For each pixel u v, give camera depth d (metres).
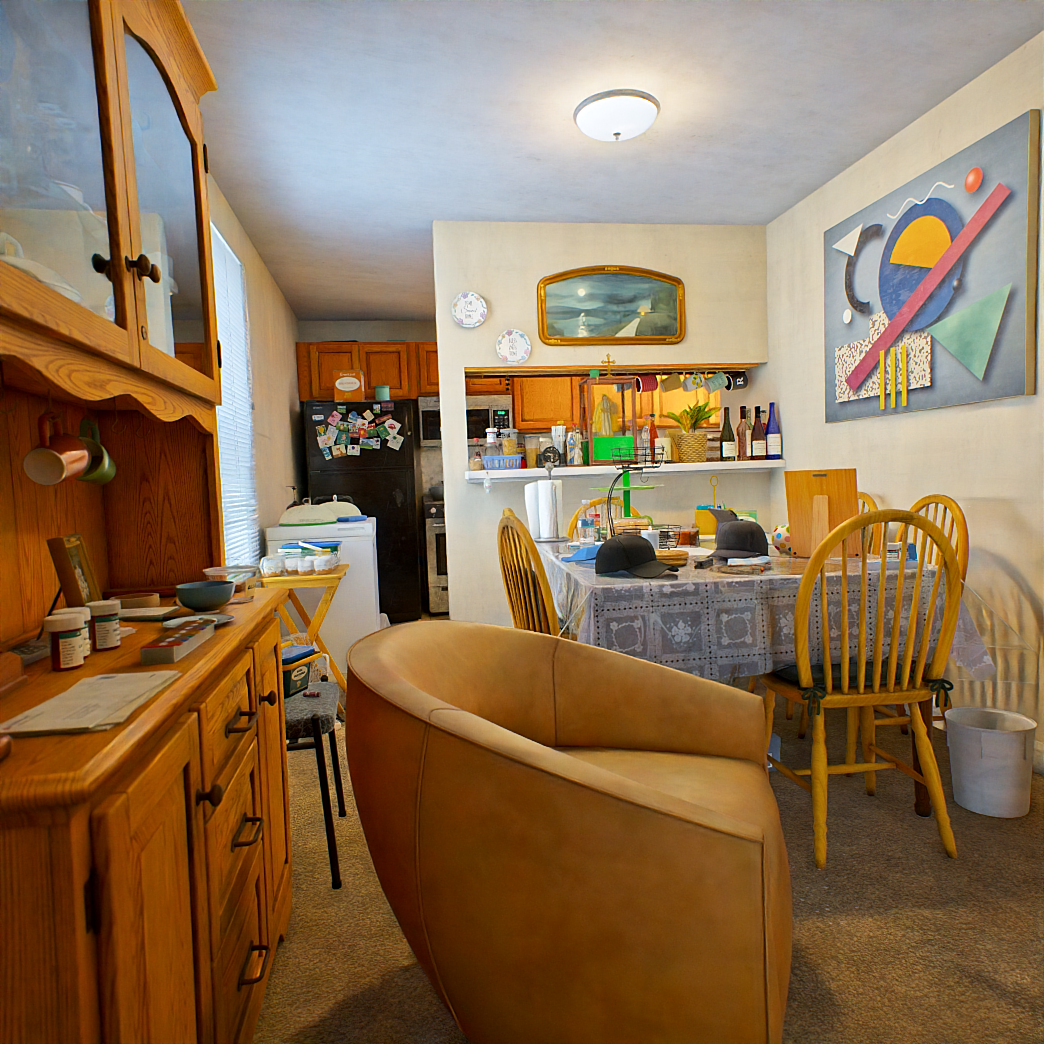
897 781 2.656
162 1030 0.925
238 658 1.456
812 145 3.361
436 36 2.434
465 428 4.191
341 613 4.183
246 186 3.572
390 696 1.370
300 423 6.227
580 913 1.194
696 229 4.346
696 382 4.558
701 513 3.765
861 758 2.871
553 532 3.737
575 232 4.234
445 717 1.316
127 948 0.818
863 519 2.021
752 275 4.415
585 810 1.196
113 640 1.256
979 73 2.824
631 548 2.344
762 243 4.414
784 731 3.189
